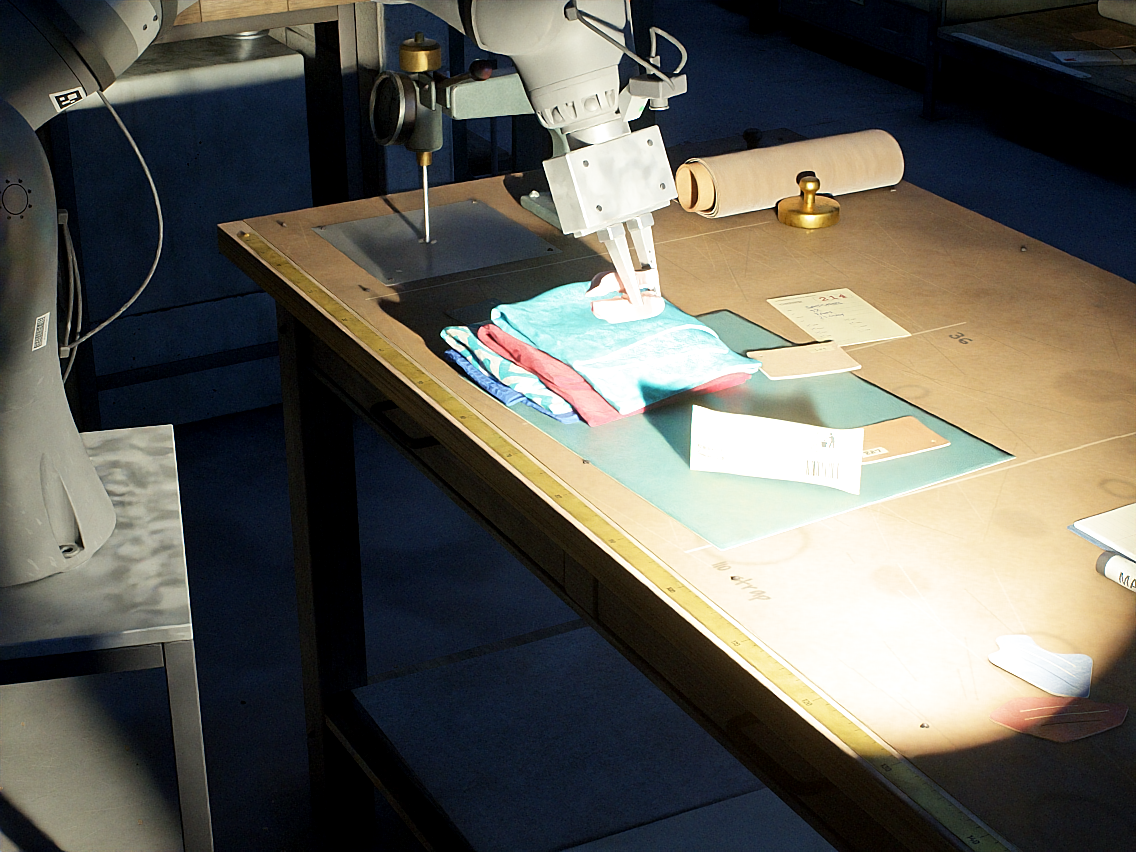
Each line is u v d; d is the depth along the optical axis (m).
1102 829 1.437
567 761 2.629
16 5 1.882
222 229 2.593
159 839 2.893
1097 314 2.306
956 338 2.246
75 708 3.202
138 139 3.827
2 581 1.923
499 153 5.040
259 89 3.904
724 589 1.749
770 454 1.913
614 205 1.863
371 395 2.425
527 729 2.697
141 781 3.022
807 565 1.786
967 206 5.329
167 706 3.205
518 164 4.330
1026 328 2.270
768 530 1.843
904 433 2.020
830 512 1.873
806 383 2.137
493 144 4.498
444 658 2.937
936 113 6.074
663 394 2.076
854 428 2.031
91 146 3.790
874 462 1.965
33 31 1.884
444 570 3.593
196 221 3.940
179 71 3.822
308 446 2.649
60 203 3.759
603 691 2.779
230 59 3.890
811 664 1.638
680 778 2.593
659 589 1.750
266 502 3.836
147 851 2.869
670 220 2.606
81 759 3.075
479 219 2.615
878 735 1.547
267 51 3.941
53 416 1.950
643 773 2.604
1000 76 6.258
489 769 2.615
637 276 1.896
